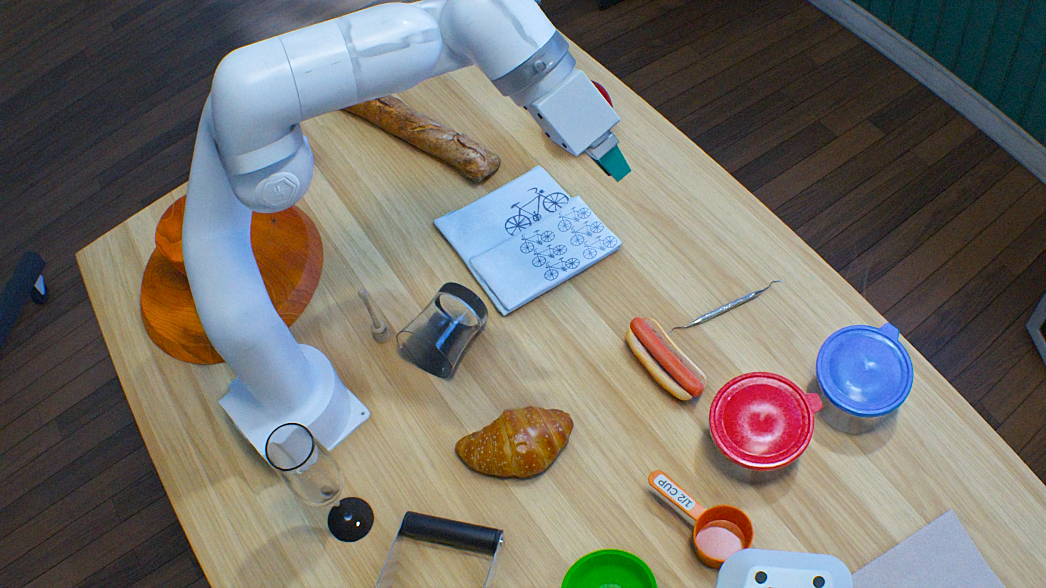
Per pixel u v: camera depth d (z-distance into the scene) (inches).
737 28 106.15
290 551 39.46
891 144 93.29
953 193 88.71
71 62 120.69
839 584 30.05
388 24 27.46
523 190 49.38
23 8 134.35
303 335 46.08
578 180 49.91
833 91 98.59
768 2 108.72
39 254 98.39
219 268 34.79
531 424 39.78
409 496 40.51
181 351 45.61
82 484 80.11
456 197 50.16
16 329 92.22
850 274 84.45
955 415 39.53
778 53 102.96
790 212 89.36
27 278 89.34
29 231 100.95
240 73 26.15
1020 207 86.81
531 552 38.45
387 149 52.91
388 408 43.18
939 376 40.78
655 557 37.71
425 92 55.39
